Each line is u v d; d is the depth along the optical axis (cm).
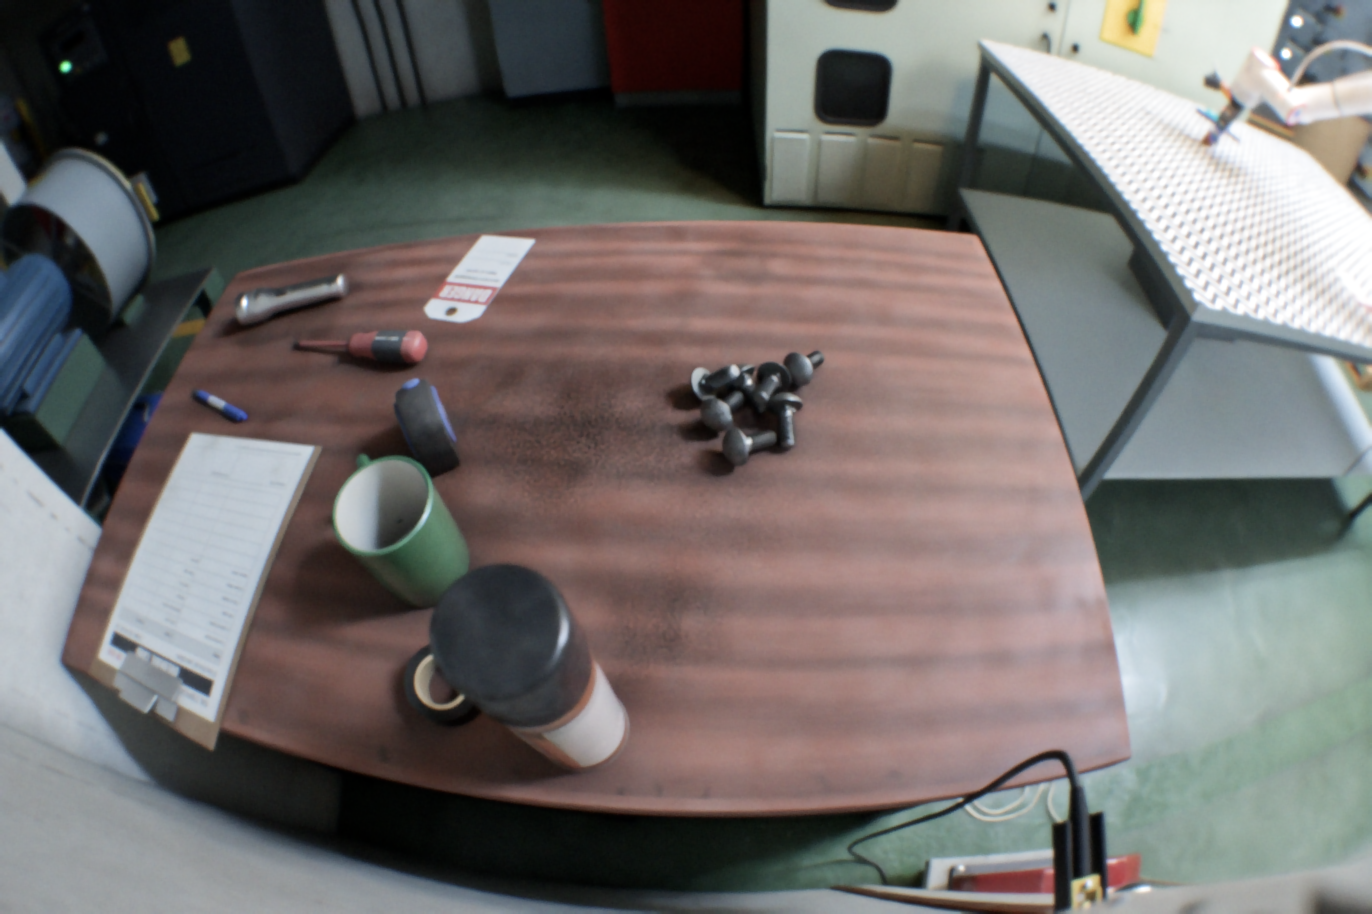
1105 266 151.3
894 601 46.3
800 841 97.7
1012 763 37.8
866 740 40.3
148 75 179.0
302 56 225.6
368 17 241.5
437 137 258.7
